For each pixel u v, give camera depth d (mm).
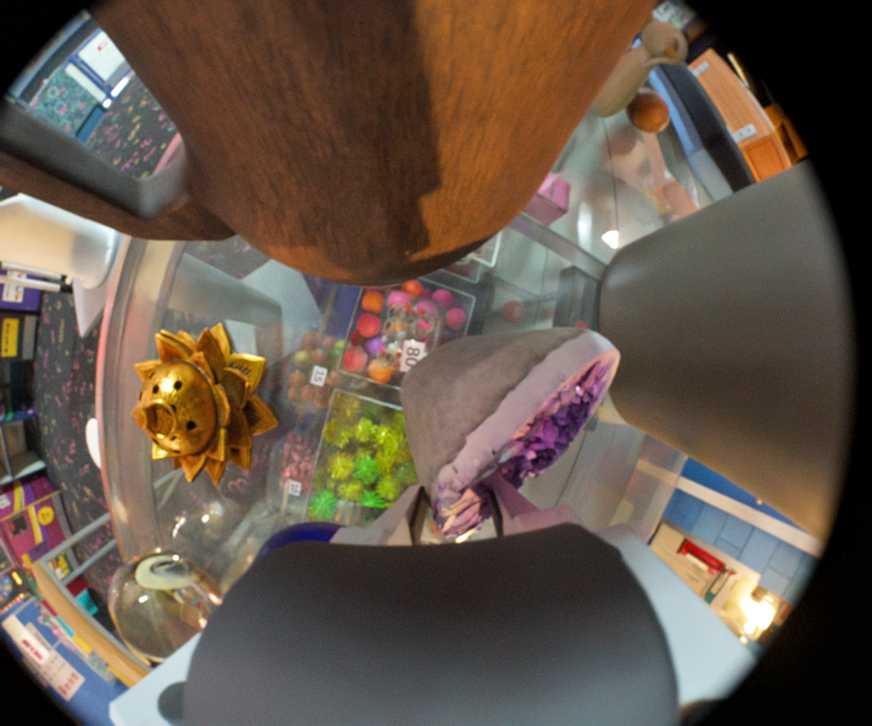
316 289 1063
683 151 135
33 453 935
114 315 127
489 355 67
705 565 475
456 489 63
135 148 876
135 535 145
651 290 91
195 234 65
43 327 918
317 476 414
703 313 57
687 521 720
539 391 54
